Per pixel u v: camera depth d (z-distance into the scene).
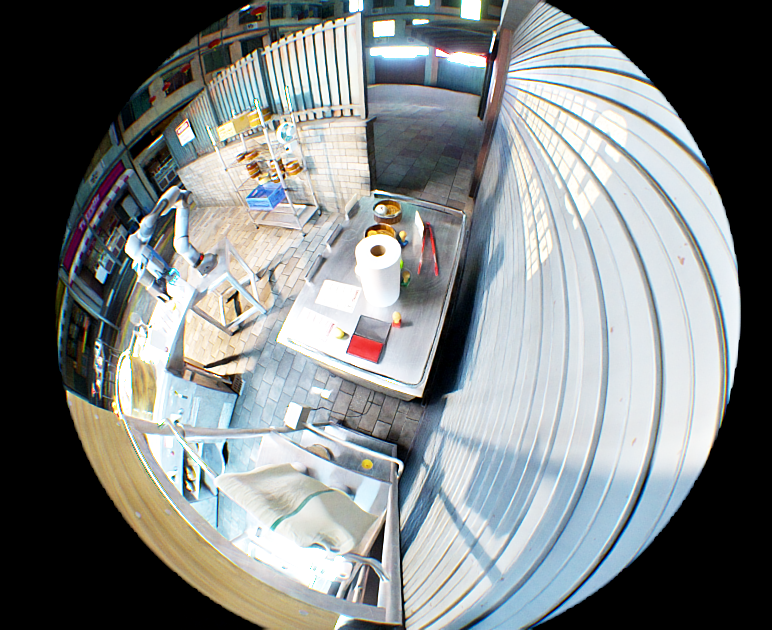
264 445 0.525
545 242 0.364
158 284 0.690
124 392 0.342
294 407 0.714
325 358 0.717
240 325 1.676
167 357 0.683
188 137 1.090
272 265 1.935
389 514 0.307
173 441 0.598
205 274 1.126
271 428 0.569
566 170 0.262
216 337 1.619
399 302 0.802
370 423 1.402
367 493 0.484
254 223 2.072
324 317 0.776
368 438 1.185
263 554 0.308
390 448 1.160
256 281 1.843
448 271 0.858
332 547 0.122
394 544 0.190
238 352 1.571
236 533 0.745
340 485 0.475
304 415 0.748
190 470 0.711
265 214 2.072
